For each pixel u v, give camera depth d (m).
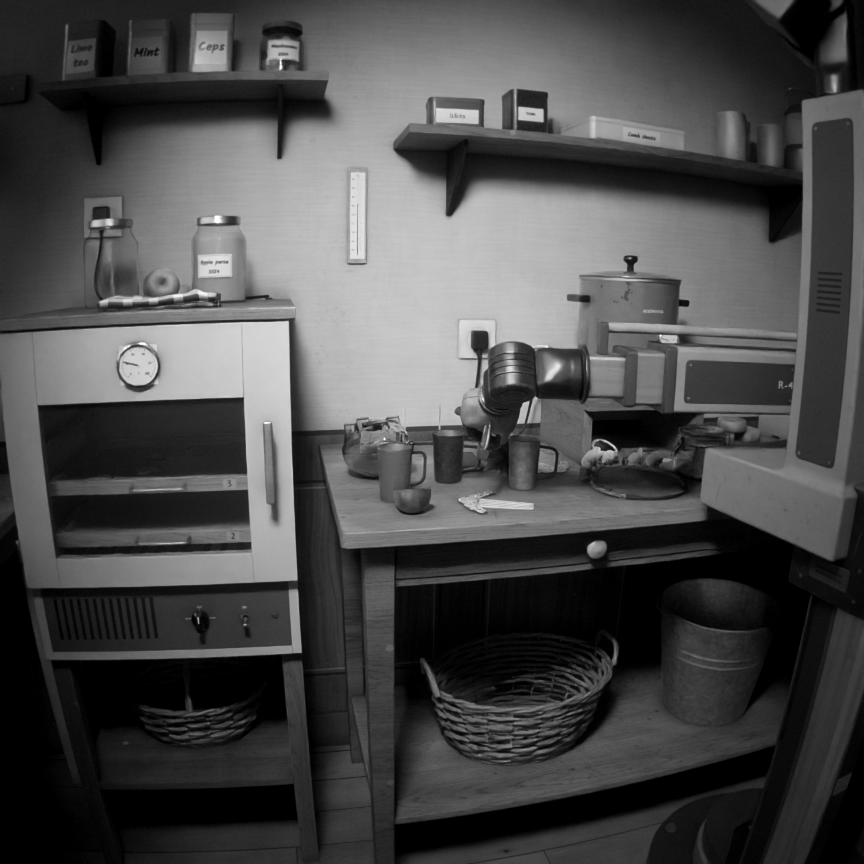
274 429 1.047
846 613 0.840
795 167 1.491
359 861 1.296
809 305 0.833
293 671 1.182
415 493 1.049
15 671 1.480
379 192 1.431
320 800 1.481
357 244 1.436
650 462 1.301
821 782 0.867
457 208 1.472
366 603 1.059
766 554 1.853
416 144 1.357
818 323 0.822
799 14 0.704
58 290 1.333
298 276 1.436
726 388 0.957
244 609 1.118
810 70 1.570
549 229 1.524
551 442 1.508
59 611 1.053
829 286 0.797
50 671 1.371
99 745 1.271
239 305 1.096
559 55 1.439
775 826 0.944
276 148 1.367
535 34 1.418
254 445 1.045
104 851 1.188
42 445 0.980
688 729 1.421
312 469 1.531
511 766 1.328
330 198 1.413
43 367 0.952
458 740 1.339
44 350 0.947
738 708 1.415
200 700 1.442
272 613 1.128
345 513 1.072
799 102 1.583
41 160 1.265
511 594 1.700
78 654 1.074
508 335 1.557
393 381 1.526
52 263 1.318
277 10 1.298
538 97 1.322
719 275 1.635
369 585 1.052
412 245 1.470
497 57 1.414
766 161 1.473
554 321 1.572
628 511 1.089
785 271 1.674
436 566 1.081
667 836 1.284
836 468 0.811
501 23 1.398
